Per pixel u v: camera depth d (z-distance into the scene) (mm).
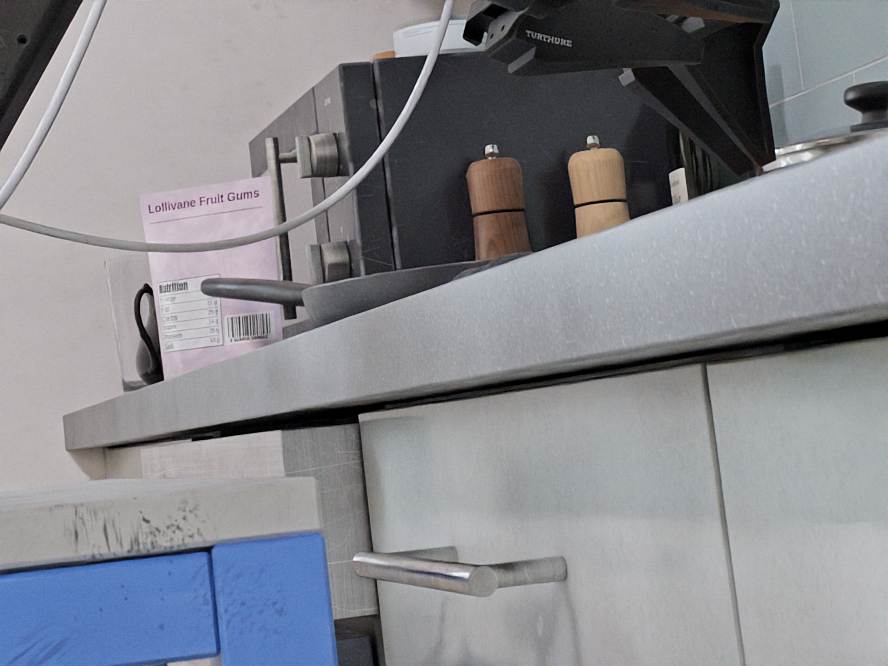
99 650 626
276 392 1201
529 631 916
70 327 2421
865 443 600
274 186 2062
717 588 711
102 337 2426
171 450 1595
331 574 1182
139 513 632
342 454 1193
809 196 529
